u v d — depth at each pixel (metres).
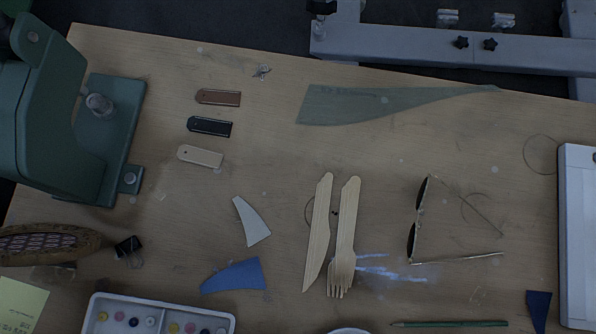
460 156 0.609
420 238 0.578
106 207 0.566
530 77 1.531
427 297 0.559
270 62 0.637
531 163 0.610
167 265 0.560
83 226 0.569
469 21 1.582
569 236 0.561
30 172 0.420
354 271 0.565
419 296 0.559
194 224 0.574
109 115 0.582
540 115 0.629
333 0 1.170
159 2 1.563
